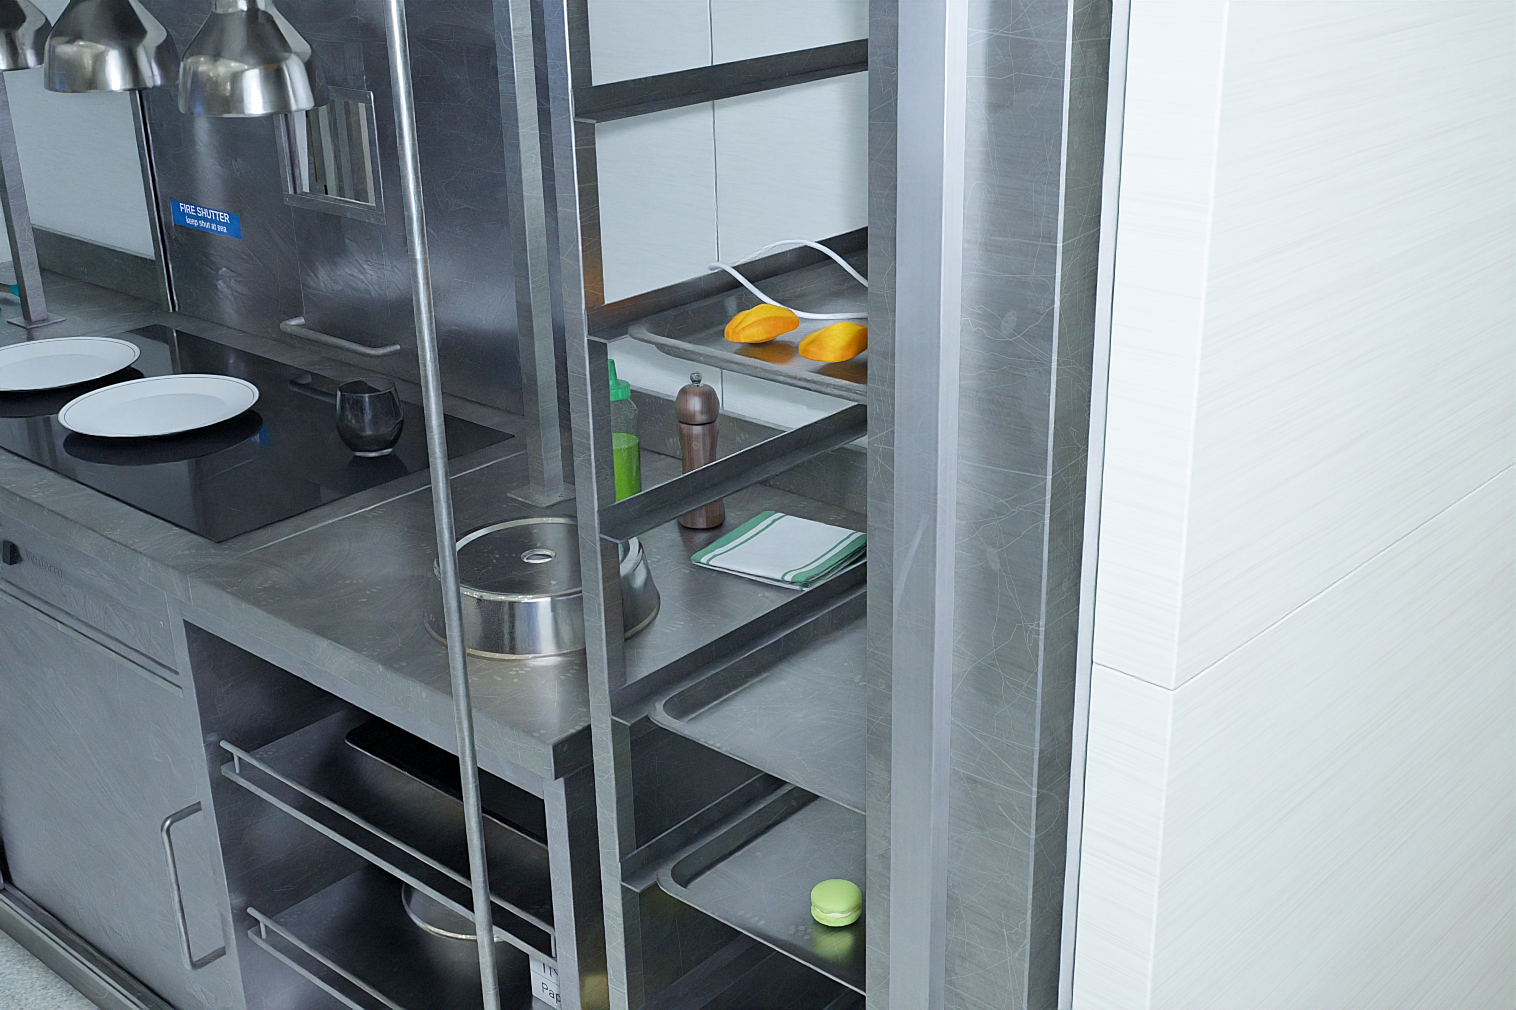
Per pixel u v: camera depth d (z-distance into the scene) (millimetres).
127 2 2180
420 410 2412
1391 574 945
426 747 2088
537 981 2012
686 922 1765
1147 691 796
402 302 2494
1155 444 753
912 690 869
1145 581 779
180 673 2022
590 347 1352
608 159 2161
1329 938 1017
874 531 875
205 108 1963
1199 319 720
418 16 2279
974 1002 930
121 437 2270
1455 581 1022
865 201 1910
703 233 2090
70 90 2157
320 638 1758
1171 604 772
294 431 2339
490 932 1462
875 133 799
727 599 1822
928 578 840
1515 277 969
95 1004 2647
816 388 1242
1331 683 921
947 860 911
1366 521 901
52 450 2286
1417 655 1006
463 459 2233
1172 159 707
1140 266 733
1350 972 1060
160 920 2374
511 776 1622
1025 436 794
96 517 2071
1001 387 795
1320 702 916
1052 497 799
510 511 2063
